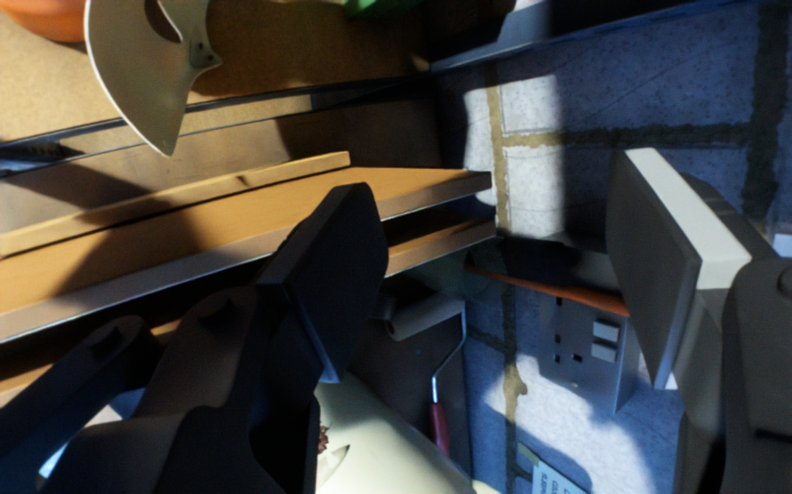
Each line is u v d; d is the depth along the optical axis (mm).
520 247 304
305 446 52
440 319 458
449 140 438
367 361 459
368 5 313
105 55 196
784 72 171
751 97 188
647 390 308
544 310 345
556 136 316
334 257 65
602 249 282
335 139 376
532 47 274
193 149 312
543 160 336
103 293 118
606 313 287
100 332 50
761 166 195
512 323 443
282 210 181
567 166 317
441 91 421
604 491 383
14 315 105
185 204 267
